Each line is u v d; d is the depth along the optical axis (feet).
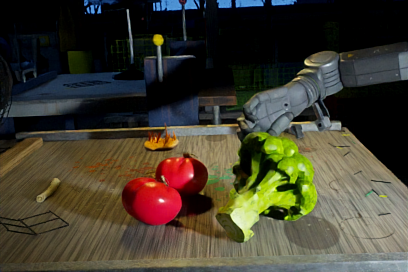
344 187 3.158
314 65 3.237
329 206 2.877
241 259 2.172
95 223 2.789
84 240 2.587
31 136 4.636
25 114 5.454
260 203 2.507
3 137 5.549
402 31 33.211
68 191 3.307
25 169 3.818
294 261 2.135
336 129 4.554
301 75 3.206
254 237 2.536
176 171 2.954
